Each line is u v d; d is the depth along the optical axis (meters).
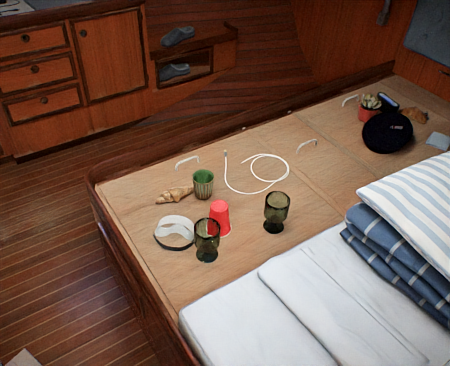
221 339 1.087
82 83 2.373
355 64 2.669
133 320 1.751
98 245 2.035
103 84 2.435
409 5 2.218
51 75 2.233
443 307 1.085
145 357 1.638
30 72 2.163
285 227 1.539
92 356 1.635
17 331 1.702
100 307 1.791
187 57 2.882
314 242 1.339
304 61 3.032
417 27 2.179
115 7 2.202
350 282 1.225
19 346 1.656
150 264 1.401
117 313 1.773
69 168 2.442
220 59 2.821
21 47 2.067
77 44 2.205
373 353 1.031
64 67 2.247
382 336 1.098
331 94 2.253
